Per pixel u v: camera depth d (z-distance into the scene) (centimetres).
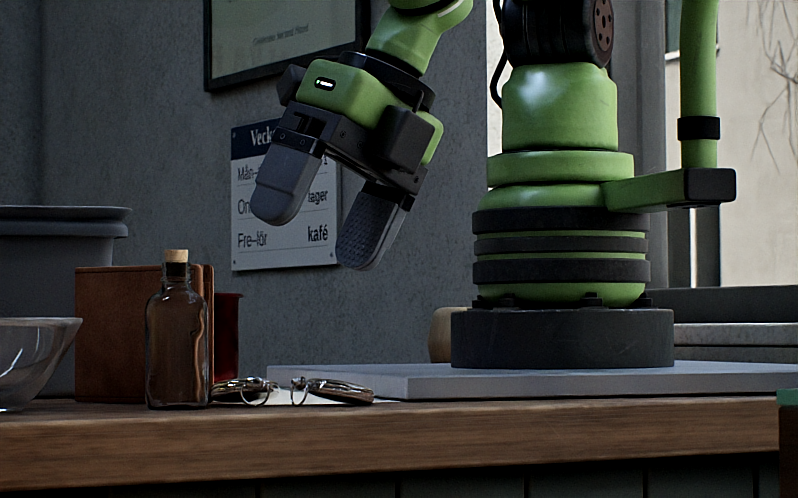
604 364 145.4
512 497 127.6
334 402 129.6
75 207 140.0
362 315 235.9
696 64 136.8
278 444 113.8
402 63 127.1
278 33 254.6
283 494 118.9
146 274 130.2
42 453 106.3
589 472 130.9
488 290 151.5
